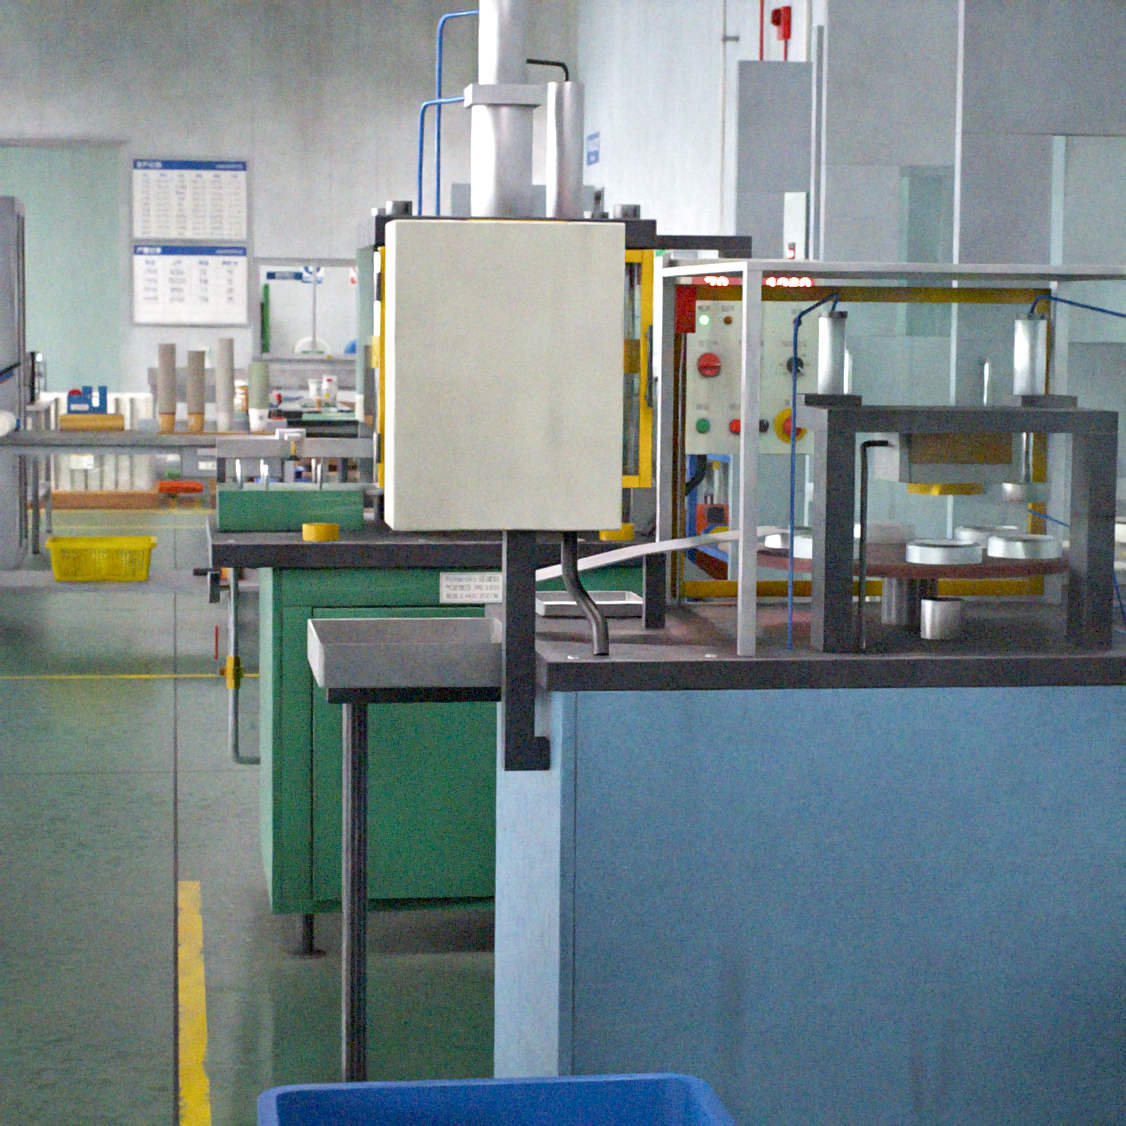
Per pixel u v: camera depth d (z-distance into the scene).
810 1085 3.495
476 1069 4.589
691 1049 3.466
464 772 5.321
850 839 3.471
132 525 16.271
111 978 5.191
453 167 21.546
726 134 12.742
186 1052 4.674
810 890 3.470
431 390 3.418
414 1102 2.345
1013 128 6.407
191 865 6.262
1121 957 3.541
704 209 13.277
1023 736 3.492
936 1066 3.517
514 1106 2.358
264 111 21.287
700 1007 3.463
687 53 13.701
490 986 5.158
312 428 12.711
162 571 11.325
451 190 16.233
